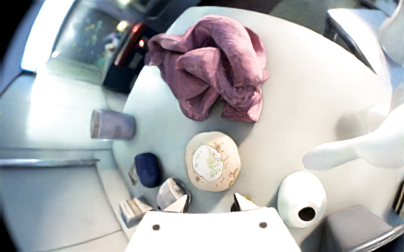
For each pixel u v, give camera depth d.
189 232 0.065
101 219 0.267
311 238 0.173
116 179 0.421
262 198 0.223
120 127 0.345
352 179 0.152
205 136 0.235
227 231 0.067
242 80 0.180
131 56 0.908
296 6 0.853
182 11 1.324
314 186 0.139
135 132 0.402
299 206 0.131
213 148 0.222
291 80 0.206
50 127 0.271
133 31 0.720
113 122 0.321
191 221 0.075
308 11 0.801
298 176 0.177
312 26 0.814
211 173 0.222
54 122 0.305
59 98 0.397
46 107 0.278
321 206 0.119
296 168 0.201
